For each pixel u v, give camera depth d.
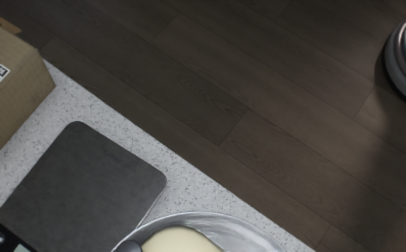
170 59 1.819
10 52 0.635
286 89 1.767
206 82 1.779
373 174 1.633
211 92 1.762
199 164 1.650
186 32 1.869
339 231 1.554
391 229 1.554
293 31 1.871
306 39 1.856
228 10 1.912
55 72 0.743
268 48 1.839
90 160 0.659
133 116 1.724
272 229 0.644
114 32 1.871
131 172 0.652
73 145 0.668
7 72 0.621
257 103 1.743
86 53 1.832
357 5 1.926
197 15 1.902
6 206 0.632
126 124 0.707
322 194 1.605
